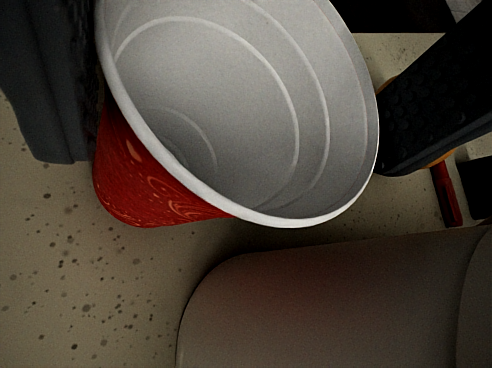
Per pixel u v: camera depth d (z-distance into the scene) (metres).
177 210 0.090
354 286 0.085
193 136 0.158
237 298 0.125
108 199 0.127
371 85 0.094
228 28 0.107
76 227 0.142
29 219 0.133
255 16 0.102
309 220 0.066
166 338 0.150
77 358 0.129
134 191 0.094
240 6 0.099
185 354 0.141
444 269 0.070
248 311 0.114
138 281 0.150
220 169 0.149
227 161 0.145
